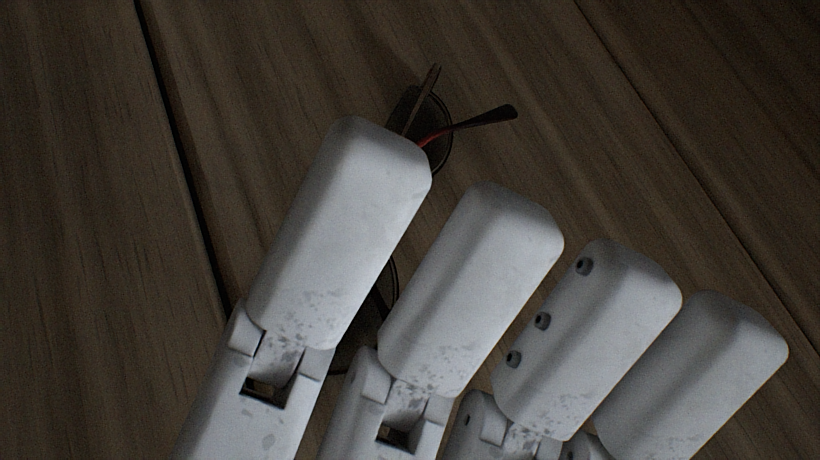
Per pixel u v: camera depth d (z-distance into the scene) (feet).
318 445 0.528
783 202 0.886
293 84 0.728
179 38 0.713
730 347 0.290
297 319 0.269
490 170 0.750
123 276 0.553
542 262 0.263
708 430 0.313
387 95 0.764
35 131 0.600
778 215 0.867
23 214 0.555
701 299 0.307
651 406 0.310
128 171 0.607
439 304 0.271
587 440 0.337
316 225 0.249
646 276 0.275
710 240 0.801
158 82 0.728
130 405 0.501
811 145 0.981
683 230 0.796
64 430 0.478
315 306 0.266
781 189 0.900
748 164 0.907
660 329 0.284
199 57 0.707
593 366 0.290
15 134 0.592
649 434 0.313
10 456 0.460
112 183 0.596
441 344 0.279
